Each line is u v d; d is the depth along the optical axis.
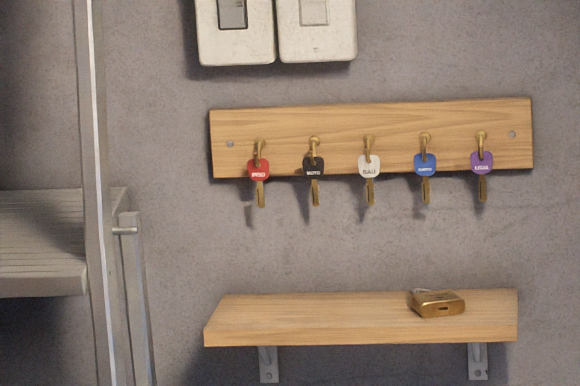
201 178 1.681
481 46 1.613
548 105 1.618
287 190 1.672
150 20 1.651
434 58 1.622
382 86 1.635
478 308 1.602
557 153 1.627
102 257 1.518
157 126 1.675
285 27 1.599
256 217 1.683
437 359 1.692
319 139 1.641
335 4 1.587
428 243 1.665
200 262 1.702
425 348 1.691
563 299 1.660
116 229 1.549
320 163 1.626
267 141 1.649
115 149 1.686
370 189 1.628
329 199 1.668
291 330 1.579
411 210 1.660
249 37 1.606
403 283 1.678
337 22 1.591
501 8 1.602
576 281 1.654
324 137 1.640
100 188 1.515
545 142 1.626
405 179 1.653
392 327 1.565
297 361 1.712
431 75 1.626
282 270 1.692
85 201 1.515
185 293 1.712
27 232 1.605
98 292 1.521
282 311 1.632
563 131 1.622
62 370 1.749
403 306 1.624
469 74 1.621
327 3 1.587
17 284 1.520
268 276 1.696
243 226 1.687
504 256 1.658
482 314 1.583
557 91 1.613
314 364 1.711
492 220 1.651
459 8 1.608
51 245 1.570
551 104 1.617
